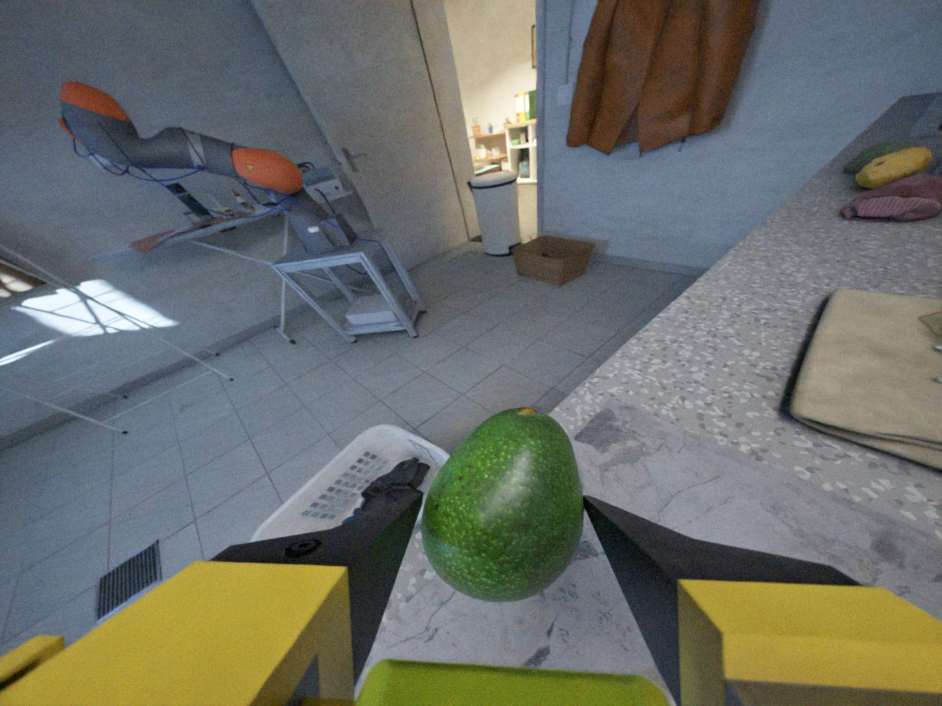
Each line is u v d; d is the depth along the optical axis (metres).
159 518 1.112
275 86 1.476
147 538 1.058
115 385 1.771
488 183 1.930
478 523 0.093
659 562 0.062
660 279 1.756
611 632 0.137
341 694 0.057
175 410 1.608
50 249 1.320
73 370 1.609
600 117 1.341
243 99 1.432
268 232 1.820
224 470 1.232
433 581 0.164
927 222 0.353
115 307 1.570
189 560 0.972
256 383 1.669
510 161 4.065
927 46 0.812
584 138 1.423
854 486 0.166
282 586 0.056
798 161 1.122
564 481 0.104
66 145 1.194
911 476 0.165
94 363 1.649
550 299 1.800
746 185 1.268
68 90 0.728
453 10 3.393
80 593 0.952
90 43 1.102
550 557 0.092
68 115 0.753
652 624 0.065
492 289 2.026
